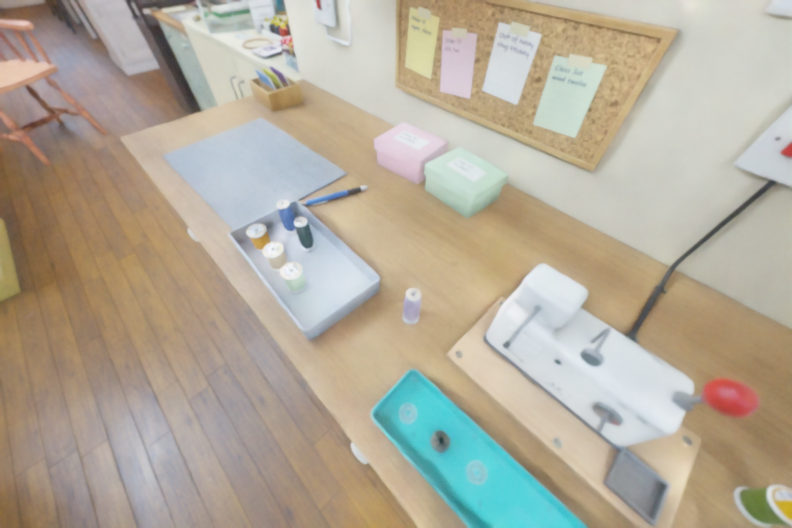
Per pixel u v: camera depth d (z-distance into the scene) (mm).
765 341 424
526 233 556
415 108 732
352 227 566
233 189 631
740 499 311
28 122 2446
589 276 495
